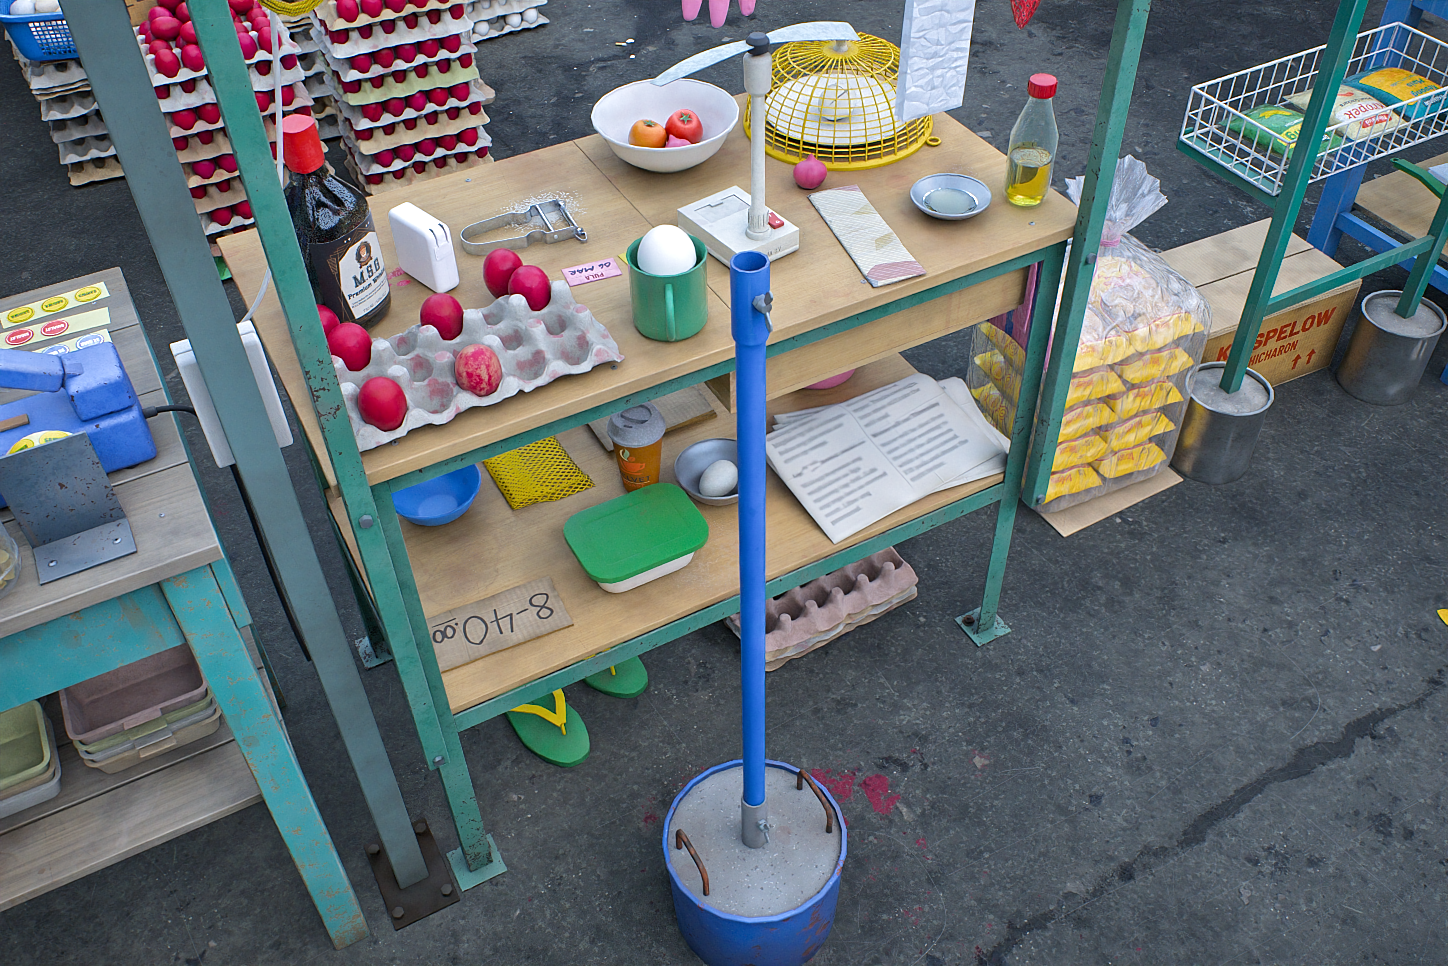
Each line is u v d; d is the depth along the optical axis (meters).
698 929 1.561
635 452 1.677
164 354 2.547
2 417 1.170
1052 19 3.571
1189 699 1.899
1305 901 1.665
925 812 1.770
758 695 1.355
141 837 1.424
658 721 1.888
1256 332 2.077
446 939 1.649
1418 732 1.850
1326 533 2.137
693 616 1.606
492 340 1.257
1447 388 2.399
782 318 1.360
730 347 1.329
